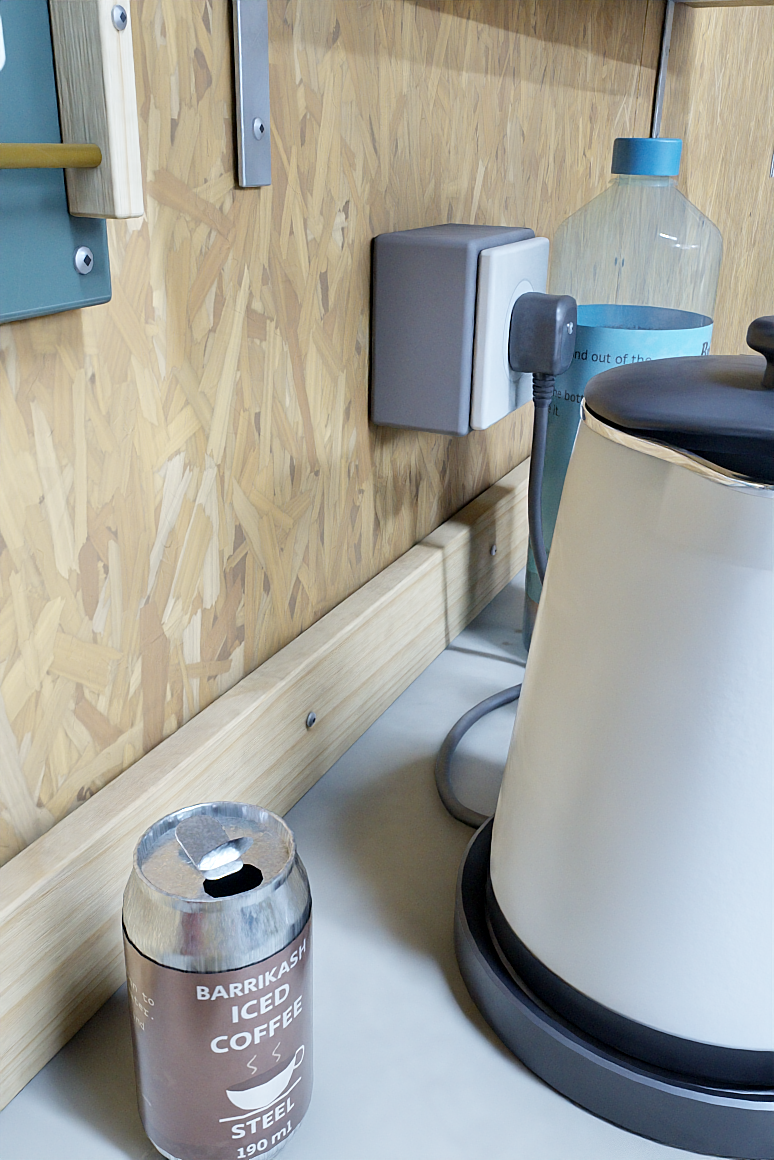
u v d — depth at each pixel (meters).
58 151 0.270
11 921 0.323
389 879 0.445
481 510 0.672
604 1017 0.340
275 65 0.402
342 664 0.509
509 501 0.707
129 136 0.286
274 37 0.398
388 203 0.509
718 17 1.132
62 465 0.335
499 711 0.576
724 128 1.288
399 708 0.577
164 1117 0.304
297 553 0.490
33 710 0.344
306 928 0.298
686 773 0.304
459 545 0.632
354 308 0.497
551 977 0.353
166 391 0.377
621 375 0.334
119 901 0.374
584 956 0.339
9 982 0.328
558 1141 0.331
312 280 0.456
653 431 0.305
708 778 0.302
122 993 0.384
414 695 0.591
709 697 0.295
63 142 0.288
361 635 0.524
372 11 0.461
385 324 0.508
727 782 0.300
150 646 0.397
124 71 0.280
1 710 0.331
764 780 0.298
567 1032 0.348
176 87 0.353
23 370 0.313
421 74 0.516
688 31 1.017
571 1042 0.338
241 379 0.420
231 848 0.290
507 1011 0.357
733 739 0.296
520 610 0.700
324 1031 0.369
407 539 0.609
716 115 1.226
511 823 0.370
